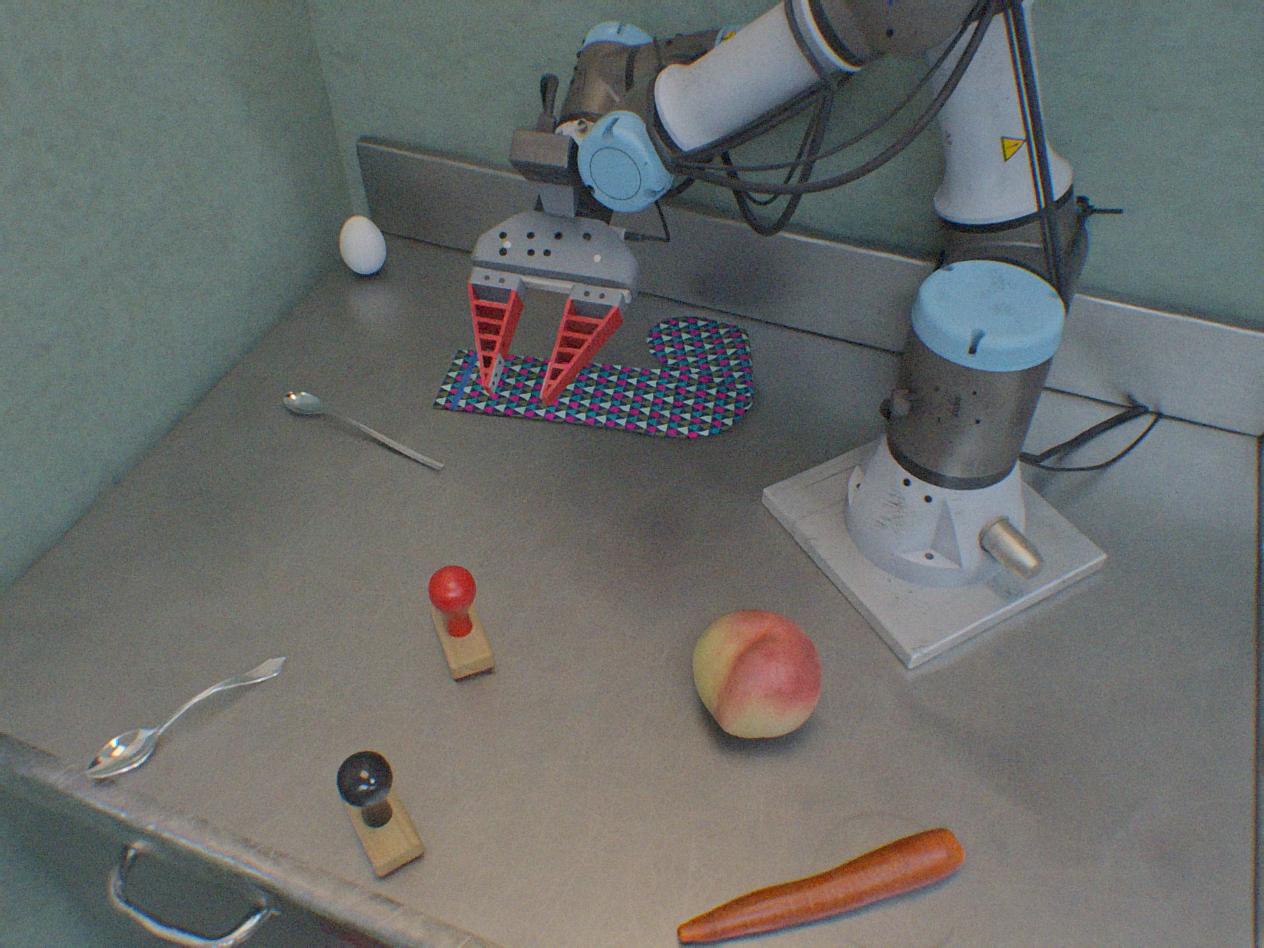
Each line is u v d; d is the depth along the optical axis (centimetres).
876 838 65.6
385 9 96.9
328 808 67.4
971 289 67.2
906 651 73.3
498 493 86.0
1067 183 71.4
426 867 64.7
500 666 74.6
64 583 80.2
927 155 86.6
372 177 107.3
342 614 77.9
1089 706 71.8
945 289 67.2
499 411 92.4
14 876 94.3
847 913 62.5
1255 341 83.6
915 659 73.2
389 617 77.7
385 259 108.7
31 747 70.7
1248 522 82.9
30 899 97.0
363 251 103.5
